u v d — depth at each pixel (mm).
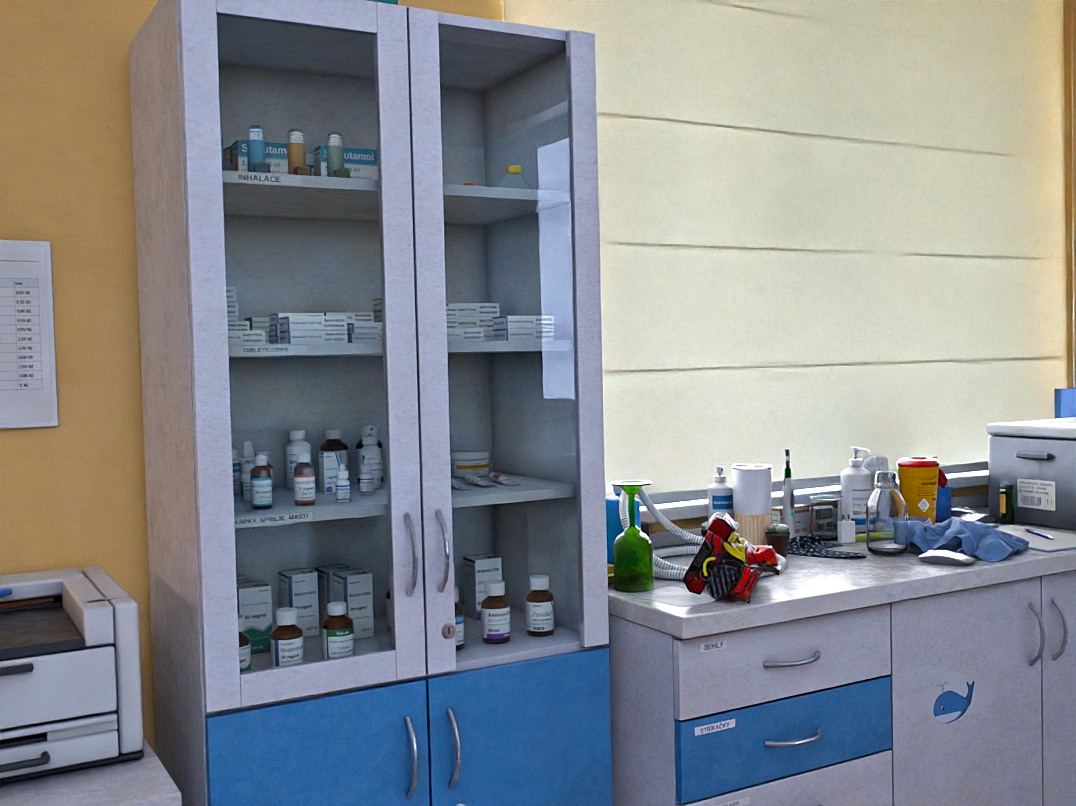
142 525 2006
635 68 2489
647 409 2521
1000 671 2288
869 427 2862
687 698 1895
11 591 1722
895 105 2887
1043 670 2355
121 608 1573
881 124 2864
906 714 2156
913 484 2700
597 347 1944
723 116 2613
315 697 1719
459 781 1831
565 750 1930
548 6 2376
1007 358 3117
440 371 1798
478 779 1848
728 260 2627
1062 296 3231
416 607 1787
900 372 2912
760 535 2434
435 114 1784
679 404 2564
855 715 2089
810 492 2752
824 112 2768
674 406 2557
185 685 1742
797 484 2735
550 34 1905
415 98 1766
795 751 2017
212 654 1629
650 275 2518
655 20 2513
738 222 2640
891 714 2141
